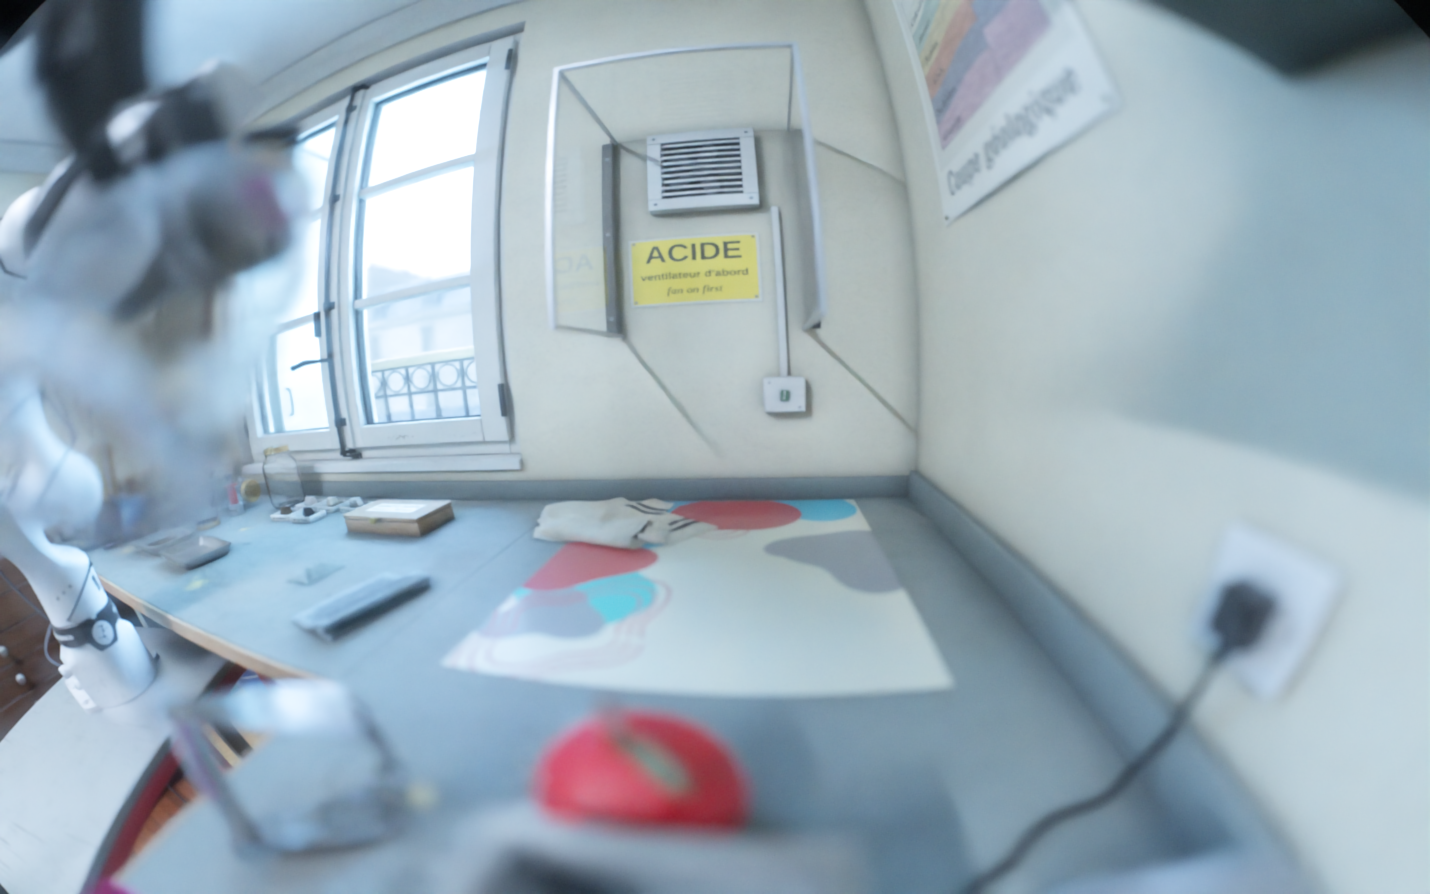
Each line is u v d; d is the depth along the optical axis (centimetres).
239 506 84.6
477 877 8.9
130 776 14.6
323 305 87.0
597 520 74.2
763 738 29.7
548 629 45.2
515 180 77.1
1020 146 32.6
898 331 80.2
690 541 69.4
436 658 38.8
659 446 90.5
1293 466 13.3
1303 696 9.6
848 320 80.6
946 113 45.7
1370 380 7.9
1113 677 25.2
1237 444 17.5
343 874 13.1
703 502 88.7
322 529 75.5
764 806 23.1
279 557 60.5
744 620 46.8
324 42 54.9
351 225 84.3
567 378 88.3
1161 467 24.6
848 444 87.1
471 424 95.3
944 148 50.4
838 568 57.9
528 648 41.5
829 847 11.1
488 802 22.3
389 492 98.2
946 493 70.2
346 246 85.5
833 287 79.1
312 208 13.5
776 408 83.4
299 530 74.5
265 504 93.6
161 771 19.2
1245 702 13.5
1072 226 30.2
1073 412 35.7
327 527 76.8
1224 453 18.6
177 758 22.9
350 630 41.7
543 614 48.3
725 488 90.0
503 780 24.5
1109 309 28.4
